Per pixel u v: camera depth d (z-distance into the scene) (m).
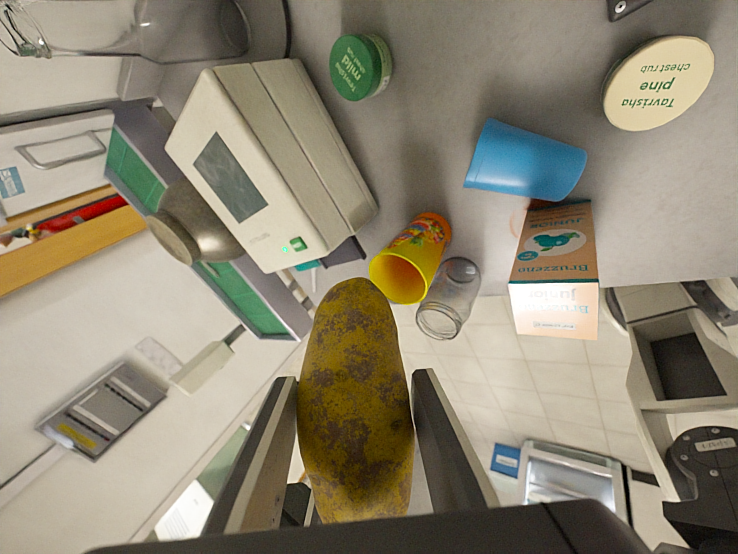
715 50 0.200
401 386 0.104
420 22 0.269
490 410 2.328
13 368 1.276
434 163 0.349
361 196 0.398
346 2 0.288
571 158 0.246
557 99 0.257
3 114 0.392
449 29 0.263
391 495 0.091
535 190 0.267
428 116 0.318
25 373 1.300
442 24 0.263
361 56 0.270
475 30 0.254
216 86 0.260
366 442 0.092
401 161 0.368
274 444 0.080
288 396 0.097
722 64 0.203
